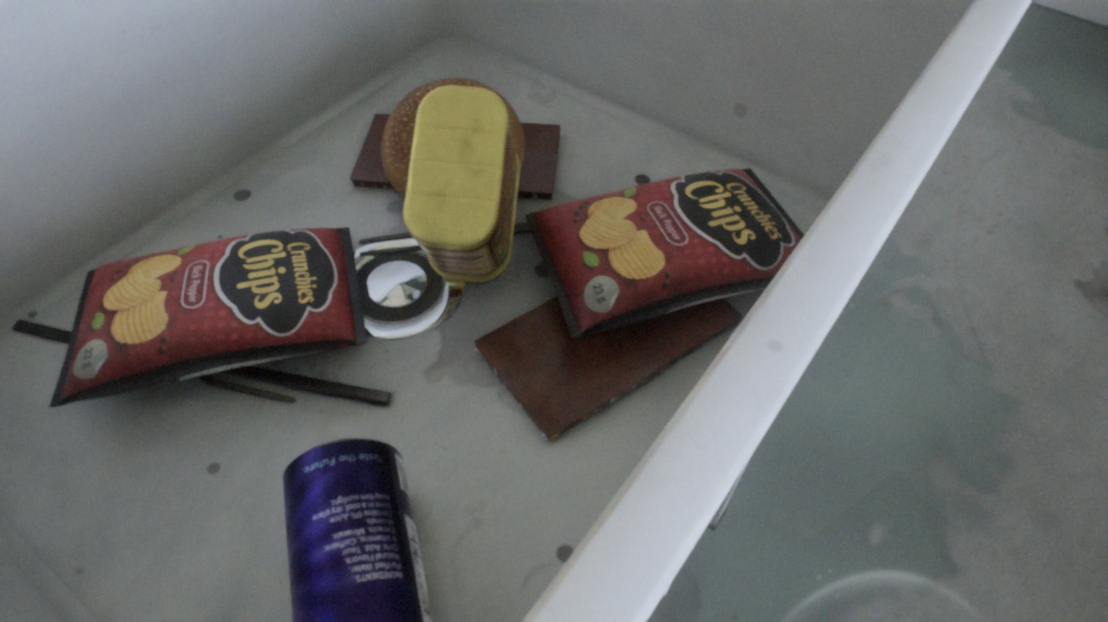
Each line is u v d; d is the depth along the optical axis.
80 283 0.481
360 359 0.447
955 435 1.047
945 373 1.115
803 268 0.081
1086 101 1.573
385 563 0.313
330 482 0.331
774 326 0.076
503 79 0.634
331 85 0.590
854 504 0.978
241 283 0.424
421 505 0.389
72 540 0.373
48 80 0.417
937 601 0.899
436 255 0.433
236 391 0.431
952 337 1.159
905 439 1.042
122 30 0.438
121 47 0.442
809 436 1.042
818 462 1.017
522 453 0.409
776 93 0.514
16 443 0.407
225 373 0.433
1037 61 1.668
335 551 0.311
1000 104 1.559
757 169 0.559
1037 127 1.510
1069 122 1.524
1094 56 1.689
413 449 0.410
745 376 0.072
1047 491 0.994
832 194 0.535
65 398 0.384
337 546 0.313
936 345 1.148
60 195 0.452
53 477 0.394
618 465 0.406
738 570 0.920
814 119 0.508
